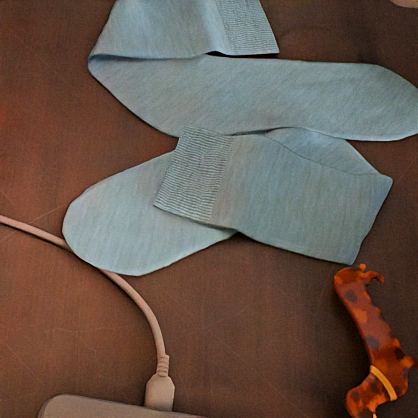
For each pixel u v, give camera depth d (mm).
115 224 455
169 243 449
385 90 516
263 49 534
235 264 445
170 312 428
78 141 491
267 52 533
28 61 528
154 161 480
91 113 504
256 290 436
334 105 508
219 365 412
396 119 503
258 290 436
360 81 520
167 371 400
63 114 503
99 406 378
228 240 454
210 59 528
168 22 546
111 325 424
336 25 554
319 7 564
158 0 559
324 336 421
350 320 427
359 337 421
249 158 465
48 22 549
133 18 541
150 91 511
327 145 490
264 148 468
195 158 479
